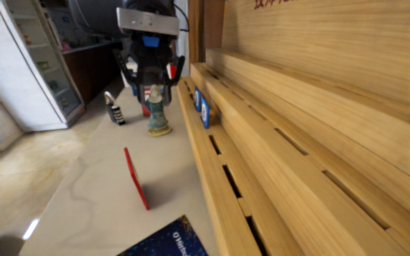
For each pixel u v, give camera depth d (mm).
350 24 154
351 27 154
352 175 114
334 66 179
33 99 1571
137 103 437
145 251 140
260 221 131
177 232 156
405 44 116
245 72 282
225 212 137
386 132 98
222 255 129
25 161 1386
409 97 118
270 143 147
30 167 1327
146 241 148
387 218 85
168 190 199
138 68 256
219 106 275
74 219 162
